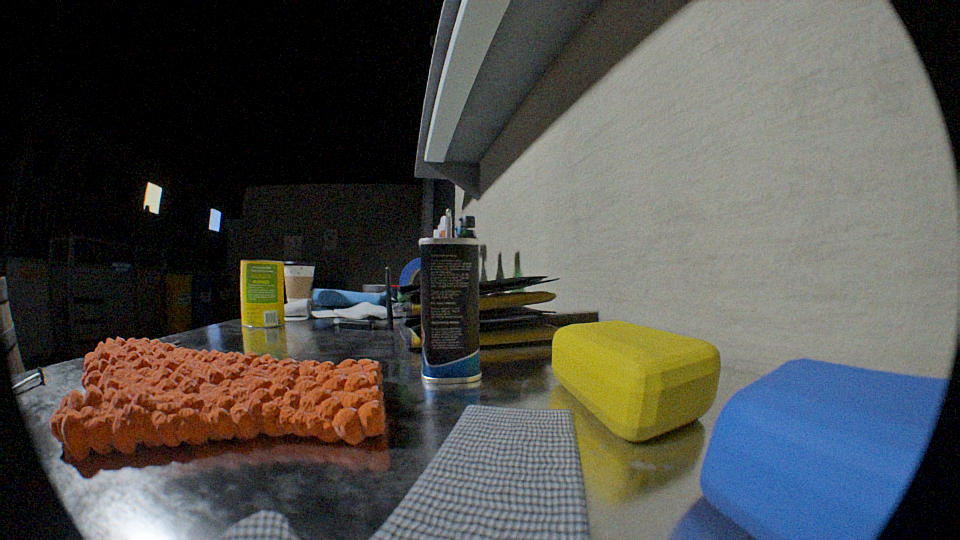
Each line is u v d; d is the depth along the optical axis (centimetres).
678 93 19.2
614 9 24.2
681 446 8.2
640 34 21.6
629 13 22.0
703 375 9.2
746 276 14.7
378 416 10.6
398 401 15.4
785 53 7.3
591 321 34.9
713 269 17.9
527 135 54.6
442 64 43.3
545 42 36.9
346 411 10.3
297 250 494.8
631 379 9.6
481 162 90.4
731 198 15.8
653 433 8.9
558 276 43.8
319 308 59.1
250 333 27.4
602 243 33.2
